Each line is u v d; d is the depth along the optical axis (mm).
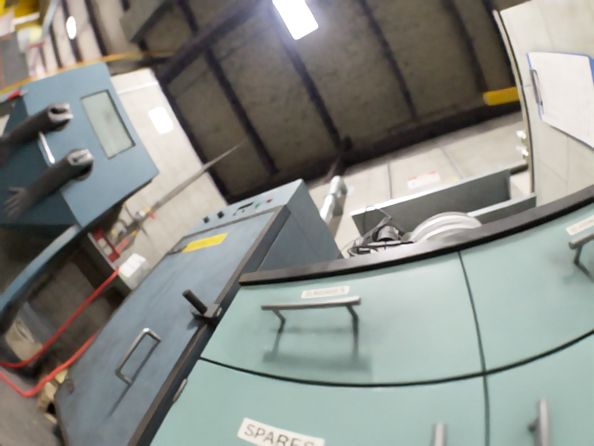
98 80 919
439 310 255
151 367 385
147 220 1683
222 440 190
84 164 781
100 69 927
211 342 383
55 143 682
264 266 699
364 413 183
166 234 1813
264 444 177
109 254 1047
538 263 214
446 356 199
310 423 192
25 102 503
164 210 1858
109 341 547
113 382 355
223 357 338
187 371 369
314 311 360
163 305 629
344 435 166
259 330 369
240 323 404
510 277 229
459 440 108
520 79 559
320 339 305
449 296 264
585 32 168
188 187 2164
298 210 980
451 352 199
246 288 501
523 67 506
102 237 1035
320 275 427
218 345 369
